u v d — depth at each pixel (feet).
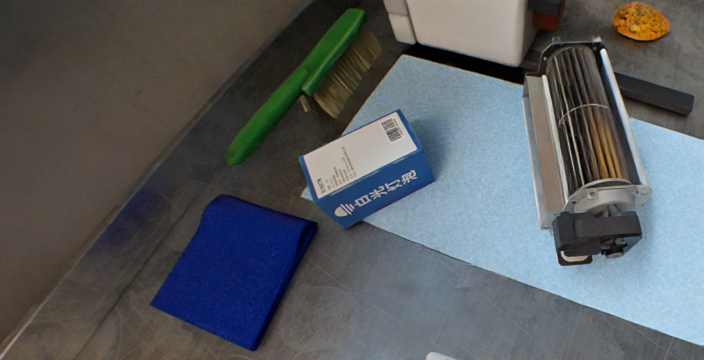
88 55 0.823
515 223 1.158
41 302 0.859
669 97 1.357
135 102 0.968
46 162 0.810
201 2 1.048
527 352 0.997
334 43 1.292
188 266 1.075
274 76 1.388
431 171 1.159
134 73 0.940
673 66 1.500
